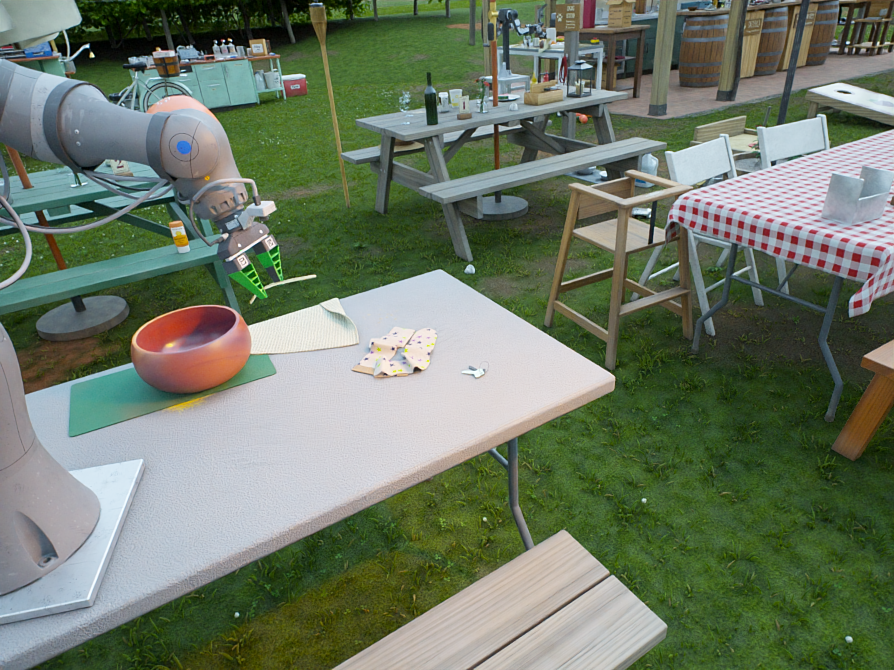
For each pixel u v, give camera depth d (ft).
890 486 6.444
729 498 6.433
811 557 5.735
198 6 45.521
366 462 3.655
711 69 28.588
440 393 4.233
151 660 5.248
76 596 2.874
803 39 31.605
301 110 30.900
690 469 6.844
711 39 27.918
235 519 3.318
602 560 5.848
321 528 3.382
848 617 5.192
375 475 3.551
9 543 2.887
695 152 9.095
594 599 3.824
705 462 6.926
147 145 3.104
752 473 6.731
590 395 4.215
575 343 9.332
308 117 28.929
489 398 4.145
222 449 3.849
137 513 3.406
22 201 9.153
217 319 4.834
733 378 8.314
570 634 3.630
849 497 6.346
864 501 6.287
